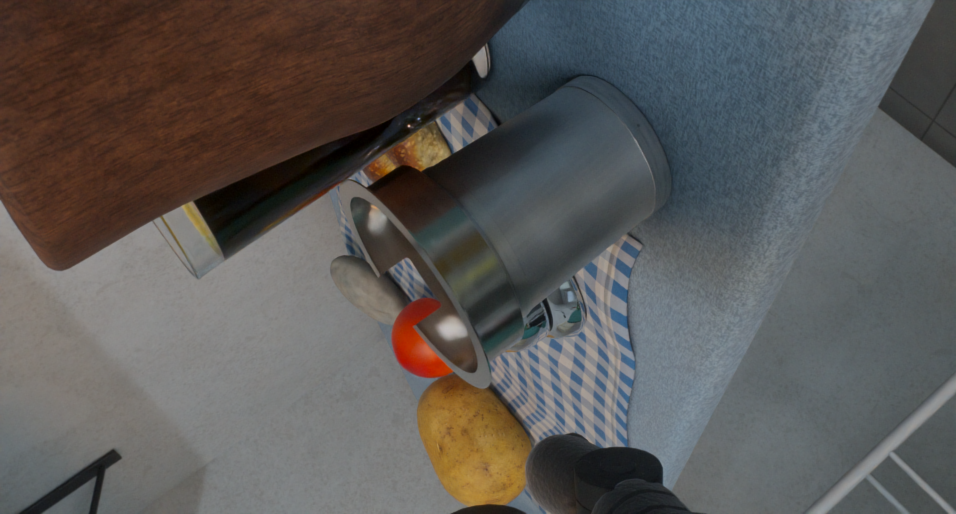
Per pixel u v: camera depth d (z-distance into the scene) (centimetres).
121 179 22.8
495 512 21.4
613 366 46.8
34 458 95.7
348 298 78.3
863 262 134.7
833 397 124.9
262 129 24.4
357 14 23.1
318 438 123.2
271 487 120.1
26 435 92.1
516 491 67.5
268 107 23.9
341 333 120.7
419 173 29.5
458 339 33.7
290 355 115.9
